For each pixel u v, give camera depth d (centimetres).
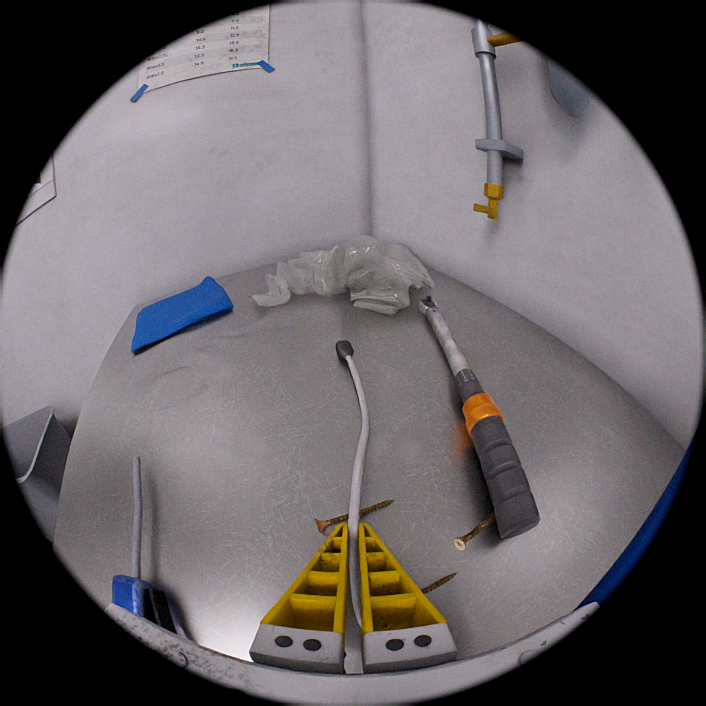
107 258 37.3
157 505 12.8
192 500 13.7
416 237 50.6
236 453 17.4
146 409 20.5
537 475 14.0
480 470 15.4
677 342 10.4
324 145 47.4
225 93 30.0
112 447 16.1
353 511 11.1
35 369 32.7
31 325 28.4
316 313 34.5
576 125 12.3
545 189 22.1
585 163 14.6
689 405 8.7
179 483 14.7
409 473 15.9
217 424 19.6
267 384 23.6
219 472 15.9
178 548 10.6
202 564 10.1
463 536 11.7
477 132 26.4
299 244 59.2
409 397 21.6
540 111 15.3
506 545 10.5
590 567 6.6
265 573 10.4
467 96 23.2
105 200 30.2
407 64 27.1
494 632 5.9
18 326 25.0
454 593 8.8
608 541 7.4
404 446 17.7
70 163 18.7
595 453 13.8
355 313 34.0
